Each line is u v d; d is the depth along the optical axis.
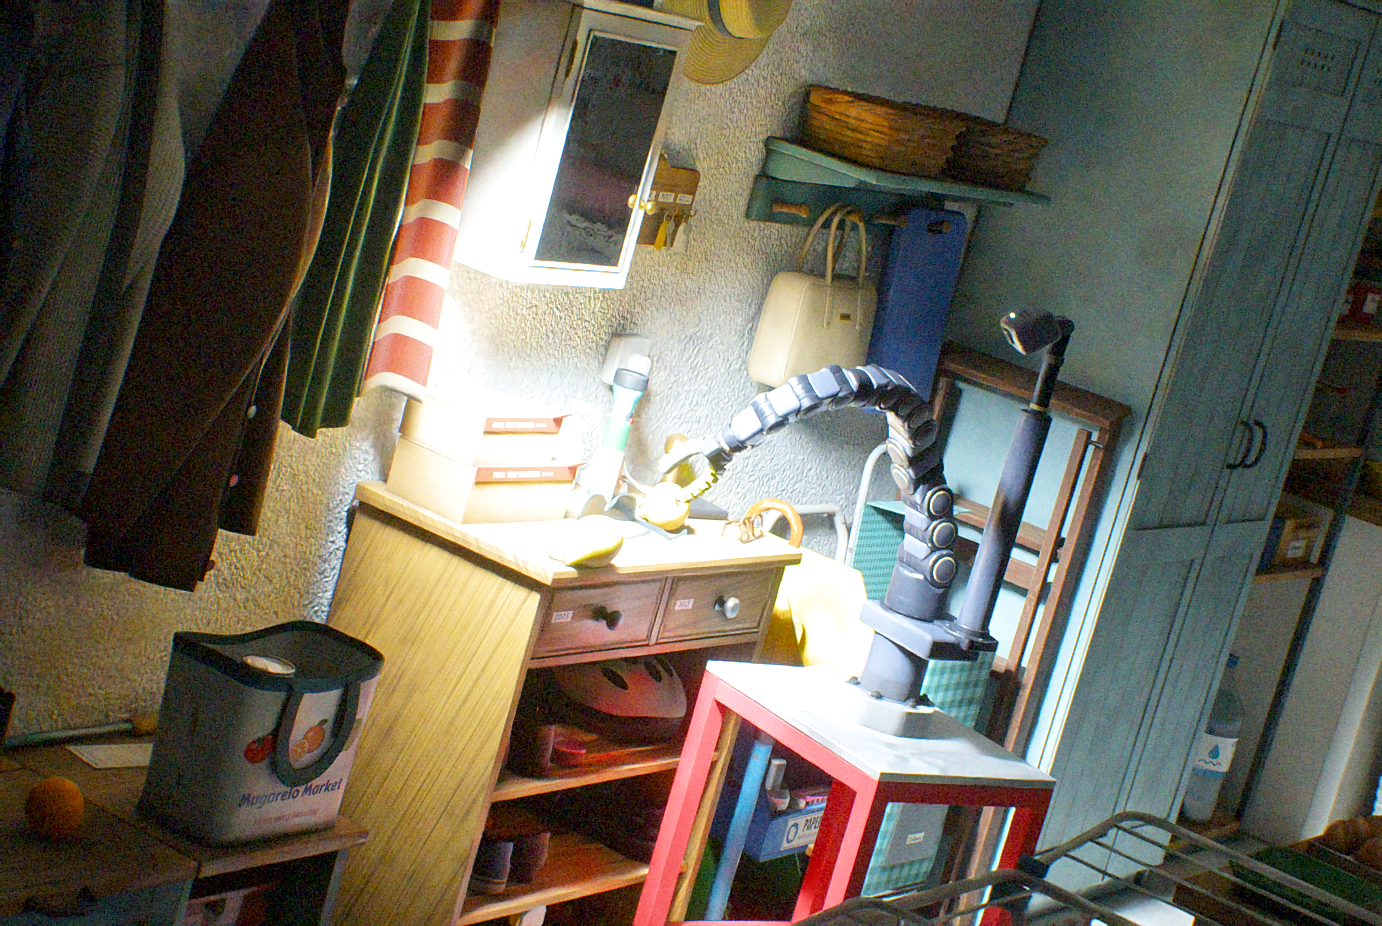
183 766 3.956
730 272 5.288
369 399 4.544
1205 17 5.716
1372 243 7.806
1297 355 6.296
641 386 4.951
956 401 6.016
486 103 4.491
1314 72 5.850
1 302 3.576
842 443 5.852
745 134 5.178
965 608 4.680
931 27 5.590
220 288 3.942
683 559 4.670
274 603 4.521
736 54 4.960
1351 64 5.994
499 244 4.482
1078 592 5.876
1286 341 6.217
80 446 3.863
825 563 5.507
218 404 3.971
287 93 3.929
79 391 3.759
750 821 5.276
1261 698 7.360
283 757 3.966
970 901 5.954
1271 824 7.352
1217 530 6.238
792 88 5.256
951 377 5.981
